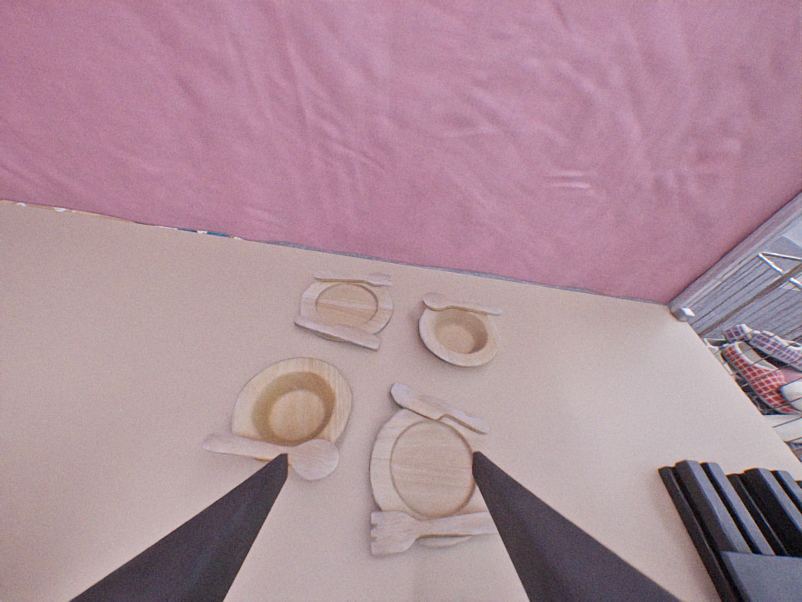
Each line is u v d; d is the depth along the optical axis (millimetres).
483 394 368
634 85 328
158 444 277
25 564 213
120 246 445
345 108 357
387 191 430
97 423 281
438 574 245
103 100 360
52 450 261
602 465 330
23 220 450
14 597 202
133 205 464
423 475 290
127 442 274
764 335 1064
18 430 268
